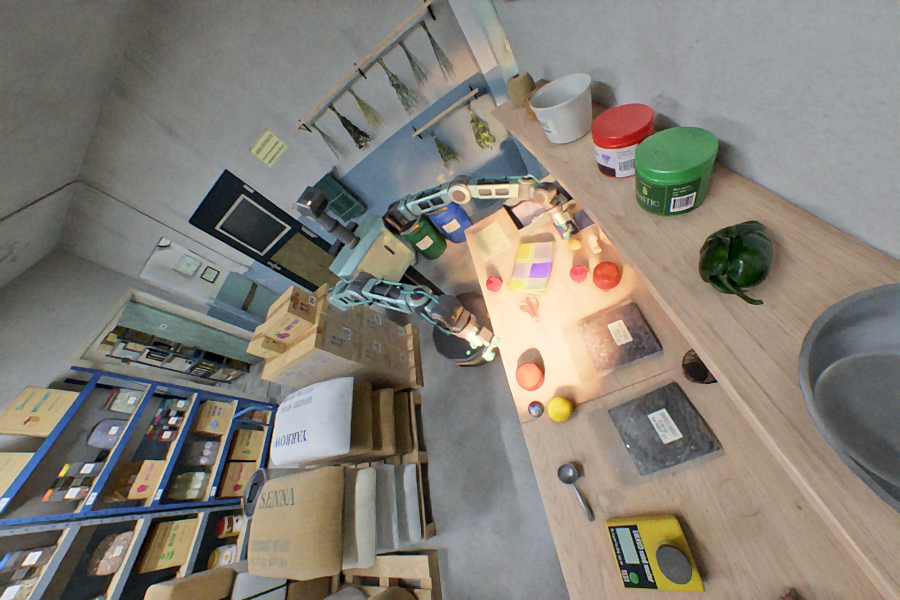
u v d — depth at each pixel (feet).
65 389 5.938
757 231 0.781
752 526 1.341
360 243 3.547
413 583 4.392
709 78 0.960
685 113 1.184
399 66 5.524
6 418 4.515
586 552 1.713
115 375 6.215
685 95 1.123
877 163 0.602
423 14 4.838
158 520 6.325
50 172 4.665
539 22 2.006
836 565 1.101
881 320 0.540
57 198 5.423
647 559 1.442
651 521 1.537
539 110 1.664
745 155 0.988
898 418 0.510
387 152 7.118
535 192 2.880
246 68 4.902
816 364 0.608
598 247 2.966
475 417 5.648
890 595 0.420
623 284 2.651
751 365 0.736
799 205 0.866
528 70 2.917
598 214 1.384
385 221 3.712
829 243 0.753
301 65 5.106
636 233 1.205
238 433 8.503
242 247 8.519
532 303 3.172
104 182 5.846
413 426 5.941
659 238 1.126
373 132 6.605
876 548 0.449
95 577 4.981
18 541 4.395
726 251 0.781
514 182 2.952
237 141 5.970
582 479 1.988
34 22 2.660
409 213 3.699
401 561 4.416
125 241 7.268
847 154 0.656
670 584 1.328
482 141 7.001
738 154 1.019
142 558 5.392
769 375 0.698
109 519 4.992
